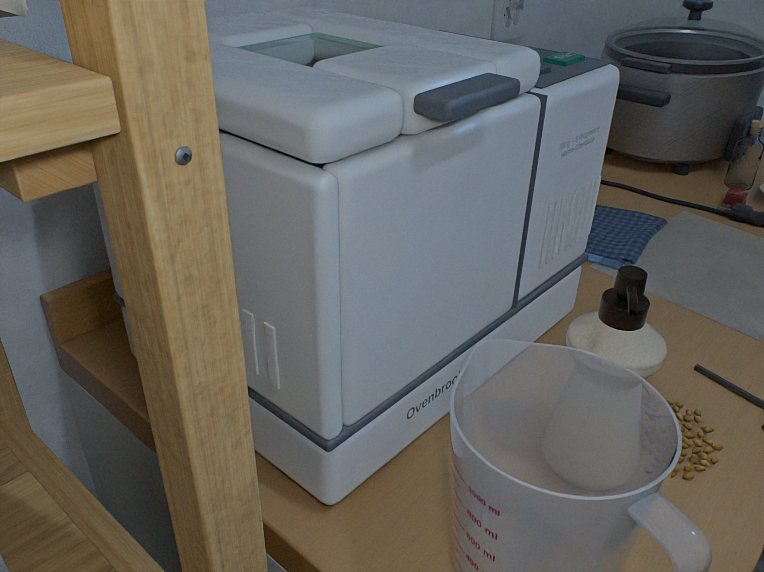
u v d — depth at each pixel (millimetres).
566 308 676
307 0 750
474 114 441
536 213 544
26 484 530
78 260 657
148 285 254
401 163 386
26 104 192
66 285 652
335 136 341
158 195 233
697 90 970
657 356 450
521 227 533
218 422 298
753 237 878
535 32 1132
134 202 235
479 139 440
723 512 495
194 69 225
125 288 270
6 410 618
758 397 606
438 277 465
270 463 527
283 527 476
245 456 321
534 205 539
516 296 574
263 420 486
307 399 433
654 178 1049
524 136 483
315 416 434
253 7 701
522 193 513
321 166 371
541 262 582
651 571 451
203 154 240
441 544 466
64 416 710
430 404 526
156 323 262
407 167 392
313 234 362
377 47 496
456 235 462
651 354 448
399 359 465
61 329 648
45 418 694
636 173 1065
